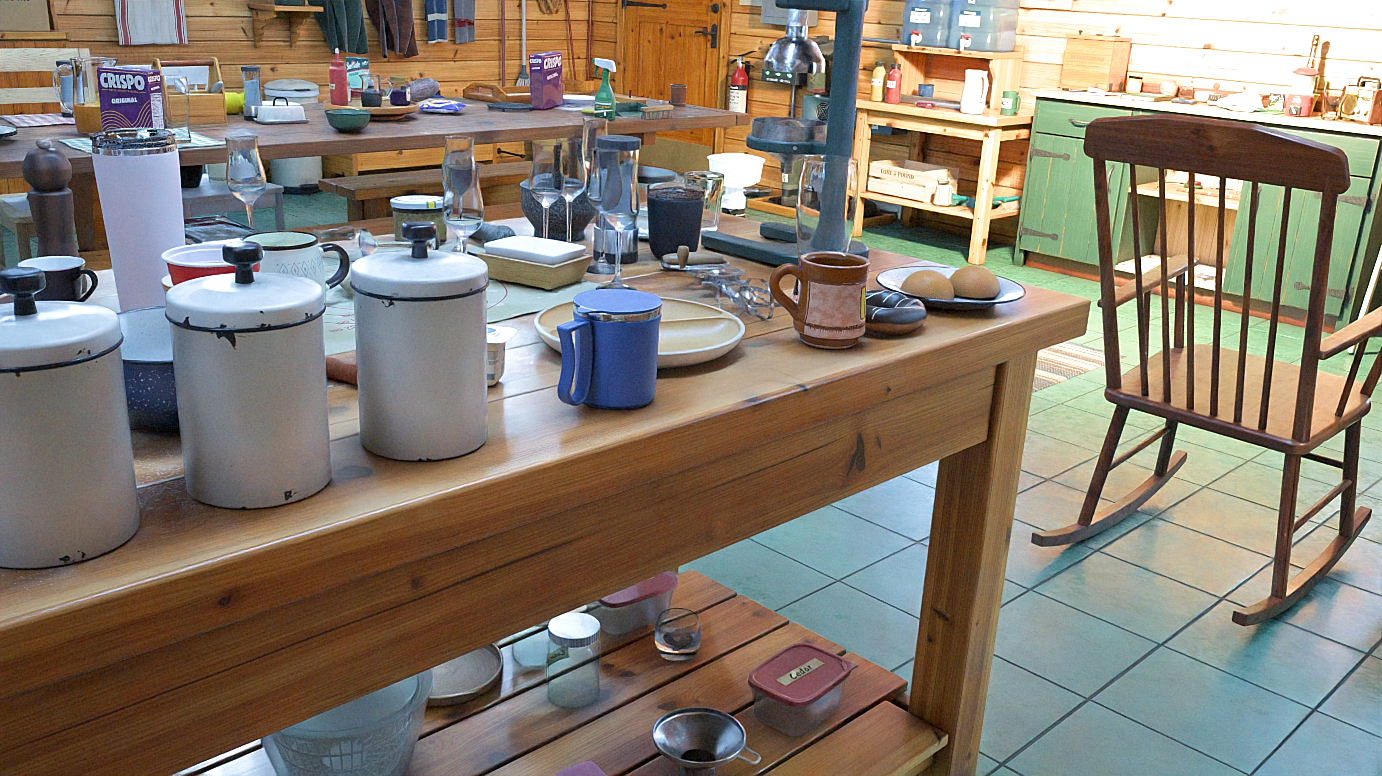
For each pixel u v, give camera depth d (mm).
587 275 1686
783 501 1401
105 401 825
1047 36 6118
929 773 1908
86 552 836
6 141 3453
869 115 6295
